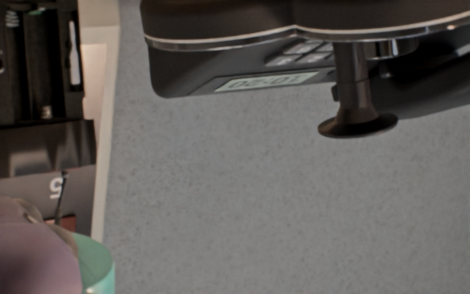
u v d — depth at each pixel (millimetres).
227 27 390
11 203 150
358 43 448
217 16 390
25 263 119
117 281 770
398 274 912
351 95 453
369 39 374
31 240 121
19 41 590
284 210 847
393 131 906
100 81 669
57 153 590
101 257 135
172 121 792
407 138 915
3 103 572
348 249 882
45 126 584
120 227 770
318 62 693
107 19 660
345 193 880
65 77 604
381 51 492
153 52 694
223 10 389
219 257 816
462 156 950
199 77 663
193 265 803
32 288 119
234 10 389
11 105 575
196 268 805
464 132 951
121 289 772
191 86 679
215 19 390
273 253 842
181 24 395
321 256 868
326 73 724
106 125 682
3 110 572
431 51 734
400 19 371
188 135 799
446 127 939
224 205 817
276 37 393
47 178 670
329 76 738
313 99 861
